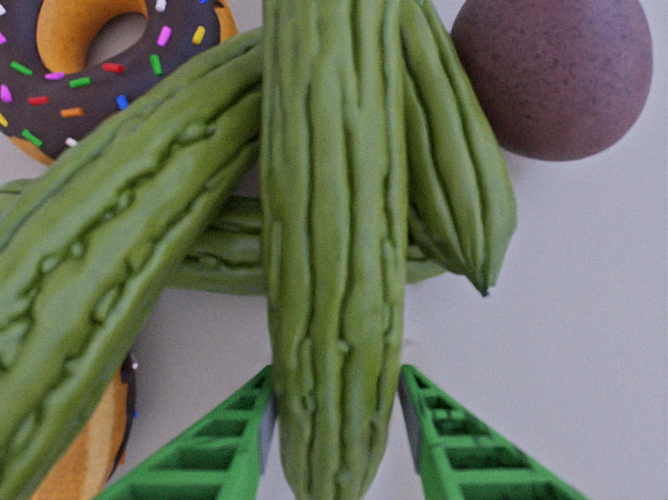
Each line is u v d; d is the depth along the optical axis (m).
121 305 0.073
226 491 0.067
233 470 0.072
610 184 0.153
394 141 0.083
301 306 0.083
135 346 0.147
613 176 0.154
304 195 0.079
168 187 0.080
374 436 0.098
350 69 0.074
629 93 0.095
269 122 0.085
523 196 0.153
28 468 0.061
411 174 0.104
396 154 0.084
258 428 0.087
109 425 0.118
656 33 0.161
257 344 0.147
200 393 0.145
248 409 0.101
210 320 0.148
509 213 0.096
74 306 0.064
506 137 0.118
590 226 0.152
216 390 0.145
